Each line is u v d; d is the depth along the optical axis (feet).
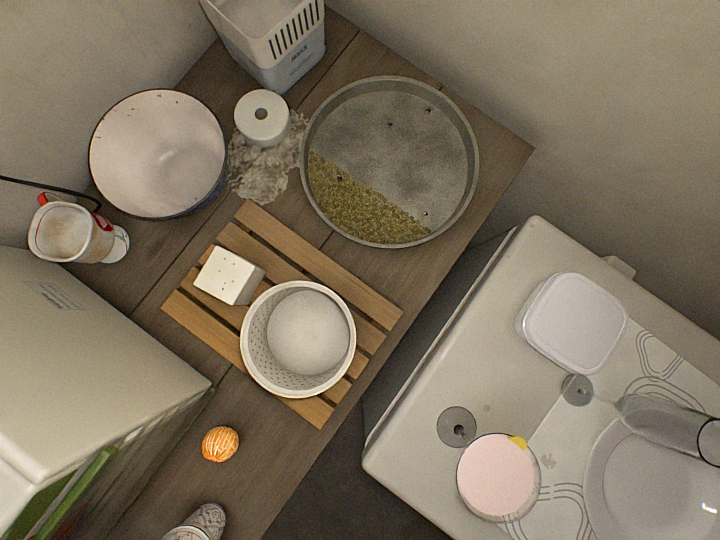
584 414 1.782
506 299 1.856
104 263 1.810
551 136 1.894
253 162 1.894
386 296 1.816
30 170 1.583
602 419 1.781
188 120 1.770
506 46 1.602
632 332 1.834
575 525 1.721
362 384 1.763
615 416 1.784
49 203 1.521
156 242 1.827
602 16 1.261
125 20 1.532
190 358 1.763
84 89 1.565
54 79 1.439
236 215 1.740
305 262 1.719
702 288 2.180
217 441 1.566
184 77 1.934
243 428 1.730
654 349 1.826
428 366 1.840
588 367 1.601
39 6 1.255
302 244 1.729
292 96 1.932
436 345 1.939
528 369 1.816
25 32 1.267
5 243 1.696
